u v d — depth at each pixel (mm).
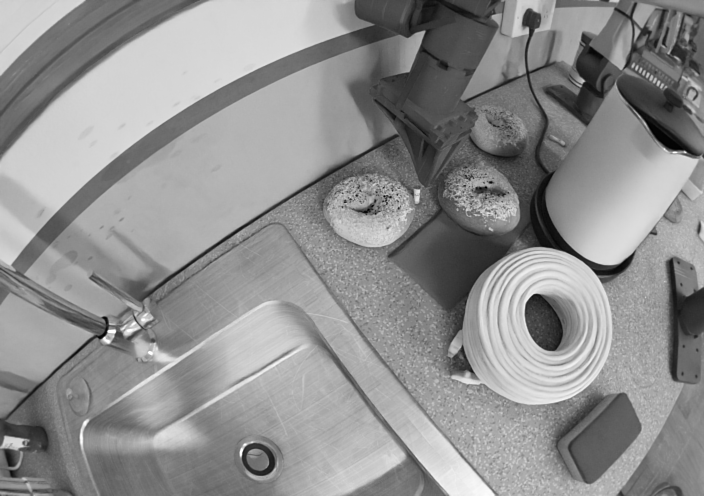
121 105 202
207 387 401
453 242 357
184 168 299
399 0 191
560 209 299
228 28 217
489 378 243
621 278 297
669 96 136
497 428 243
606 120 203
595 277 256
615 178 209
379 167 435
